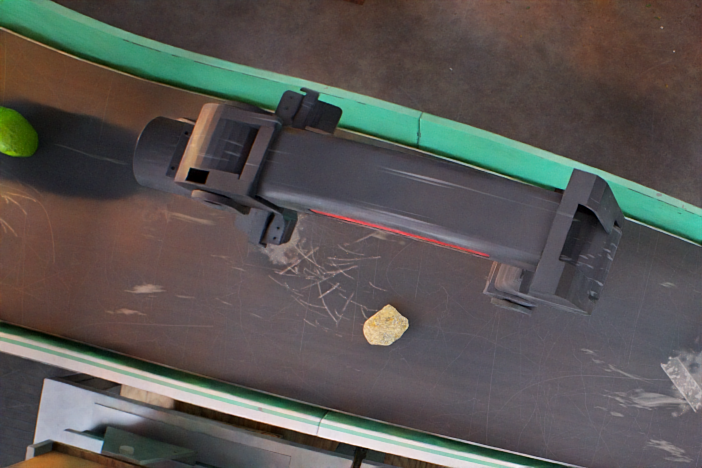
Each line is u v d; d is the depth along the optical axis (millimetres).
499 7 1409
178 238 652
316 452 1000
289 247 694
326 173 316
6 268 595
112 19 1166
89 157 600
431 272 746
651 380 851
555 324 800
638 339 834
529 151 654
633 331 830
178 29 1208
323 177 316
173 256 654
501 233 331
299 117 454
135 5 1173
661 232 815
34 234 598
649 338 838
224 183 305
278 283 698
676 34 1547
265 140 305
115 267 635
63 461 705
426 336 759
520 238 333
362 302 731
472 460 768
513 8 1419
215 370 695
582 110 1525
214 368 694
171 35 1207
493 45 1429
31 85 569
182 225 651
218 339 689
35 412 1273
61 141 587
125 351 657
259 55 1277
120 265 636
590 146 1549
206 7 1215
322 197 318
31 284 607
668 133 1597
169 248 651
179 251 656
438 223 327
